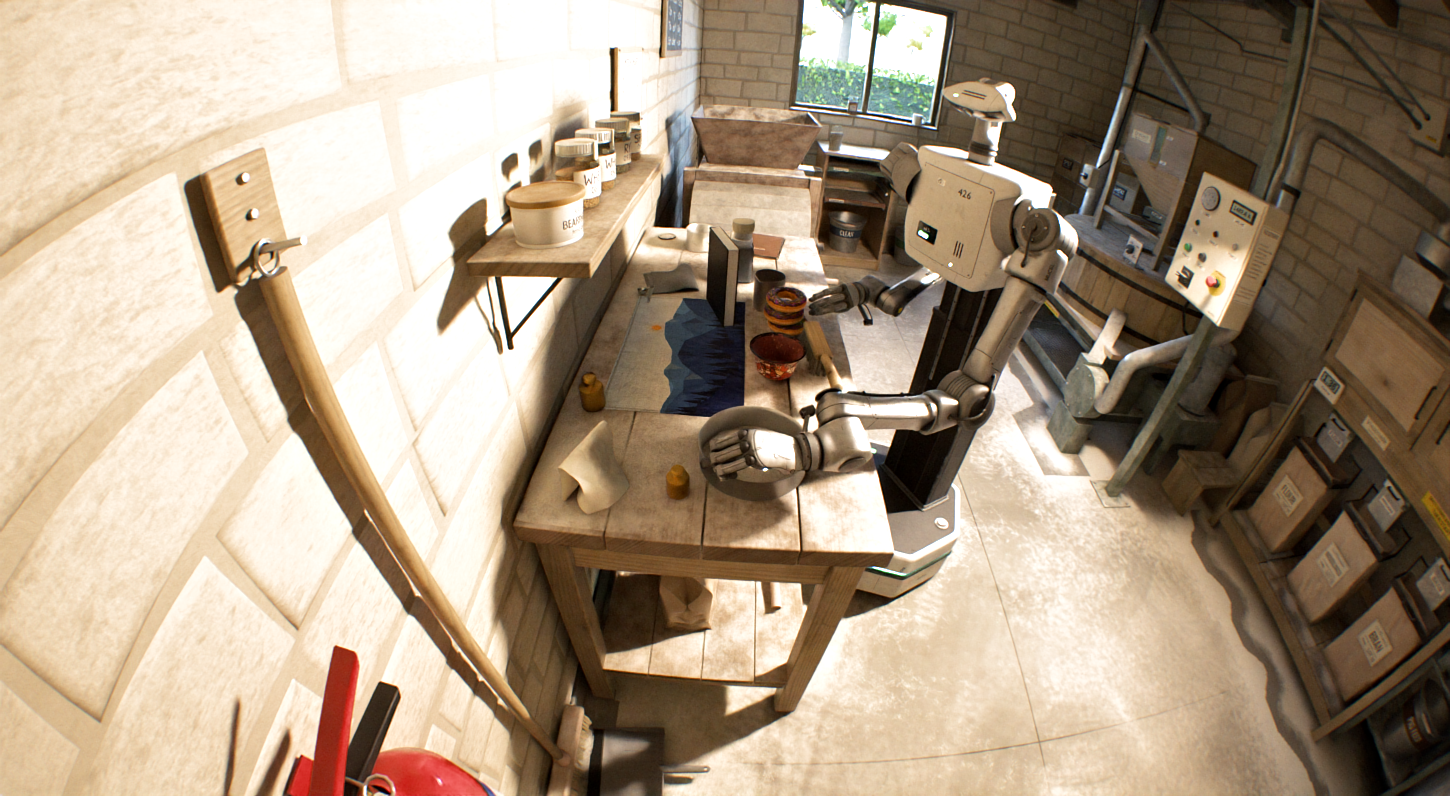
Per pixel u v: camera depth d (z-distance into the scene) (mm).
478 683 699
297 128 291
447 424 612
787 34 3243
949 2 2947
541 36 716
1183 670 1349
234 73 209
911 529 1616
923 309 3442
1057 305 2636
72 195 117
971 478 2173
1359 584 1057
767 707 1383
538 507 860
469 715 655
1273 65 1539
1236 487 1769
